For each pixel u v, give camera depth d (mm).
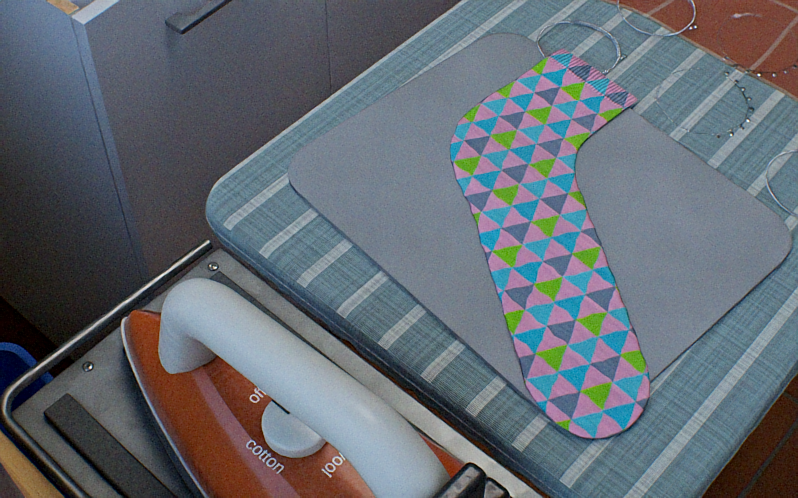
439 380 660
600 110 790
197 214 1251
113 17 988
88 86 1038
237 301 536
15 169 1335
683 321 679
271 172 763
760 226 726
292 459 554
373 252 714
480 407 648
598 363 658
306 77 1284
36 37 1049
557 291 692
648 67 828
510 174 752
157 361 612
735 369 662
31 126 1206
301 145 779
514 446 634
